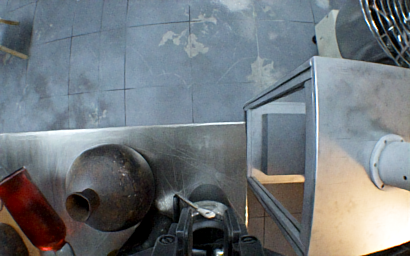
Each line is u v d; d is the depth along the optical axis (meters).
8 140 0.391
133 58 1.214
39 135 0.389
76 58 1.219
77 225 0.388
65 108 1.221
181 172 0.385
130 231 0.387
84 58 1.219
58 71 1.222
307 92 0.409
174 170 0.386
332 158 0.367
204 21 1.208
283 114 0.955
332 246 0.368
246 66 1.206
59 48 1.221
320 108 0.367
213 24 1.208
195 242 0.212
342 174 0.367
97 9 1.217
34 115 1.225
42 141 0.389
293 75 0.474
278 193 1.206
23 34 1.226
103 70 1.217
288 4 1.201
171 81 1.212
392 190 0.355
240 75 1.207
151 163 0.386
